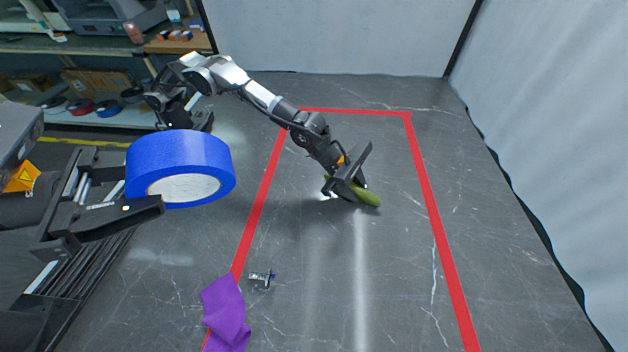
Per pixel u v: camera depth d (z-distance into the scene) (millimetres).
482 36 792
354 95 928
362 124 799
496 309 420
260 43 1000
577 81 464
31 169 220
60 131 2059
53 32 1561
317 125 478
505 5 689
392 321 411
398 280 457
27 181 213
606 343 491
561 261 471
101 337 403
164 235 531
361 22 890
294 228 537
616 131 394
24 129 206
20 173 208
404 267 473
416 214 556
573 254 449
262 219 555
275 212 567
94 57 2240
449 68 967
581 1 470
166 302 438
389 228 533
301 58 1031
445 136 748
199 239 523
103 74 2058
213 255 497
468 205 571
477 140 732
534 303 426
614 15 414
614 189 400
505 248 496
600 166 419
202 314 424
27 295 427
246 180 638
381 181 627
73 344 397
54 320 399
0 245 1338
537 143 549
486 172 642
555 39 521
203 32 1433
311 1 853
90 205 231
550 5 528
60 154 1854
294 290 448
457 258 484
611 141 402
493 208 564
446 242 507
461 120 804
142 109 1988
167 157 227
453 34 889
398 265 476
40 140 1977
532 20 578
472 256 486
